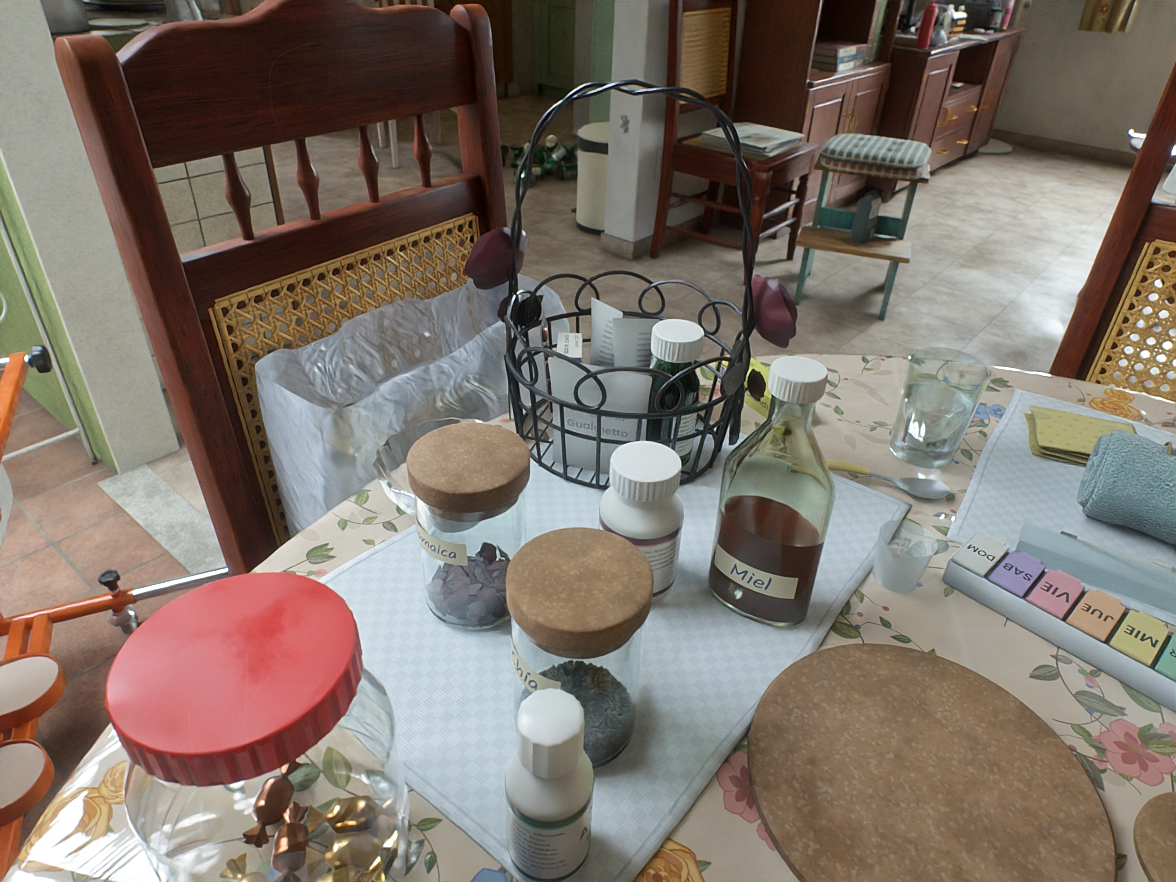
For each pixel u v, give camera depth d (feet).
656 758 1.504
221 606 1.116
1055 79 15.886
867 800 1.413
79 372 5.724
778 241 11.228
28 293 5.482
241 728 0.954
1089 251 11.374
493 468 1.582
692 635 1.767
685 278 9.965
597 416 2.020
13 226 5.291
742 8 10.196
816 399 1.512
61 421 6.774
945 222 12.229
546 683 1.340
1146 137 2.835
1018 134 16.670
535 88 19.362
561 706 1.158
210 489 2.402
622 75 9.395
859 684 1.625
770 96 10.461
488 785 1.445
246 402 2.378
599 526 1.795
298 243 2.368
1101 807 1.423
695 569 1.945
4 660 4.091
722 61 9.964
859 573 1.951
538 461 2.251
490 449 1.636
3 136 4.822
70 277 5.404
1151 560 1.996
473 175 2.881
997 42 13.772
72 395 6.142
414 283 2.784
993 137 16.996
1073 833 1.380
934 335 8.861
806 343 8.573
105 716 4.395
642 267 10.217
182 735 0.943
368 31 2.346
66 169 5.141
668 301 9.358
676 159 9.660
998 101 15.141
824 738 1.515
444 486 1.530
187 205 6.786
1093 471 2.085
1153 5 14.468
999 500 2.221
